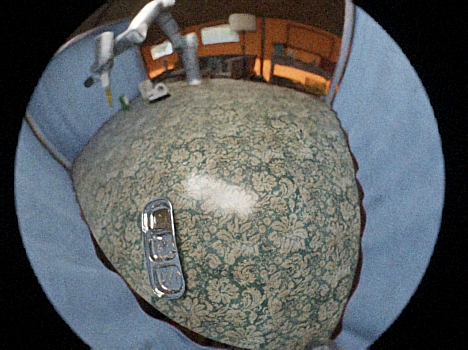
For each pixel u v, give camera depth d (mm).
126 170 388
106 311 69
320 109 554
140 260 232
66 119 331
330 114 532
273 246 246
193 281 214
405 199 87
